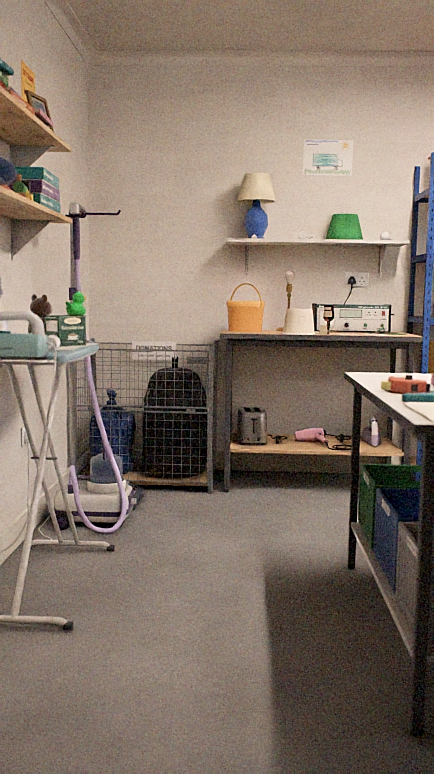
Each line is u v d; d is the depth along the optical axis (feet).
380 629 8.023
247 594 8.922
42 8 11.402
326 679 6.945
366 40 13.617
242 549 10.529
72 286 11.354
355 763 5.689
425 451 5.776
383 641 7.740
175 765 5.631
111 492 11.451
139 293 15.120
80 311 9.081
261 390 15.244
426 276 13.422
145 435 13.925
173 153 14.767
